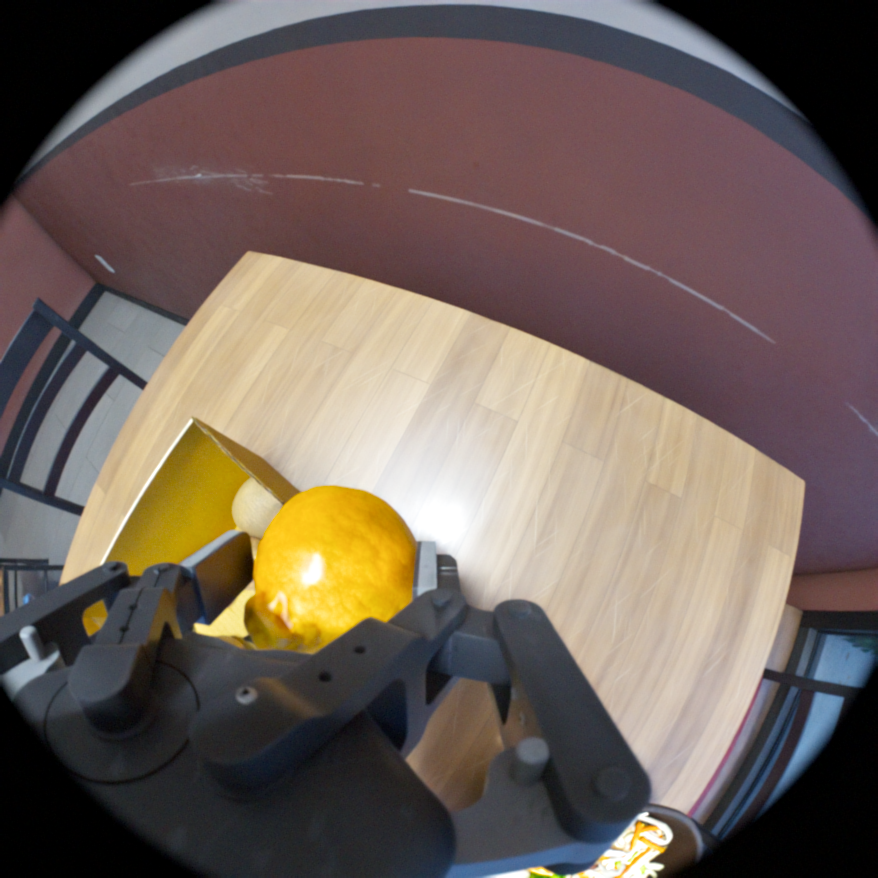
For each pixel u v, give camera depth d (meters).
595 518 0.271
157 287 1.003
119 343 1.358
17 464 0.409
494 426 0.301
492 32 0.135
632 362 0.395
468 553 0.269
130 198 0.492
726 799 0.396
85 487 1.115
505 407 0.306
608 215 0.244
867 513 0.291
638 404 0.300
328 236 0.439
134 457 0.315
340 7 0.132
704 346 0.306
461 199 0.302
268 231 0.476
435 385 0.316
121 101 0.230
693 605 0.239
